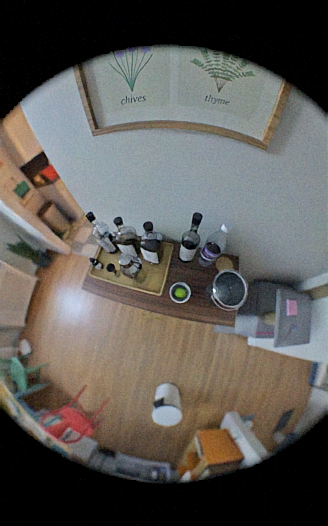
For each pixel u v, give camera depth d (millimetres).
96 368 1072
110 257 625
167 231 608
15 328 1000
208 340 1229
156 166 302
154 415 597
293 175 184
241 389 939
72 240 1753
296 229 333
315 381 656
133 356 1163
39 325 1207
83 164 302
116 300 549
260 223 390
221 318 515
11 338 914
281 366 983
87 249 1679
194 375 1071
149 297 556
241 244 546
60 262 1602
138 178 352
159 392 885
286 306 438
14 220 837
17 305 1070
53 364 1008
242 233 475
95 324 1288
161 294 546
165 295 560
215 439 465
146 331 1279
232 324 502
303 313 413
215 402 899
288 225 337
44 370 937
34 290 1410
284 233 380
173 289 564
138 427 743
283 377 902
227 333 1229
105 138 221
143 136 218
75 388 912
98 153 267
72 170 322
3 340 746
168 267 581
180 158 266
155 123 173
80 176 352
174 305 543
